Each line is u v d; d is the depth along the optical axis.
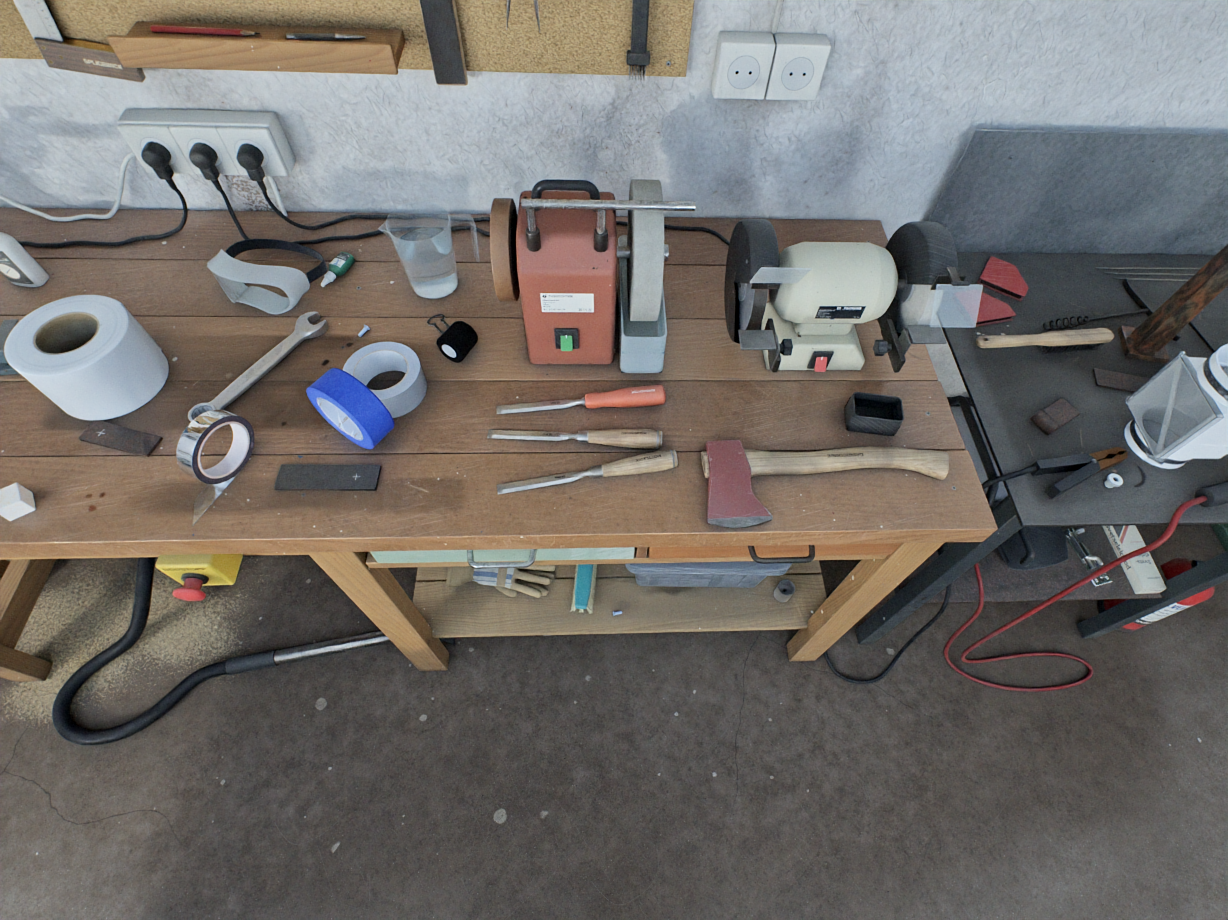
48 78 1.006
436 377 1.019
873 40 1.004
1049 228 1.292
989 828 1.479
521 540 0.892
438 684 1.592
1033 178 1.192
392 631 1.326
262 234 1.176
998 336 1.153
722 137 1.131
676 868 1.410
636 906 1.370
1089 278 1.306
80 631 1.621
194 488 0.896
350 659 1.615
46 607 1.649
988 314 1.217
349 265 1.129
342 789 1.462
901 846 1.452
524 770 1.499
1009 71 1.052
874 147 1.158
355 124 1.086
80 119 1.062
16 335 0.890
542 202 0.802
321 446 0.942
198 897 1.344
